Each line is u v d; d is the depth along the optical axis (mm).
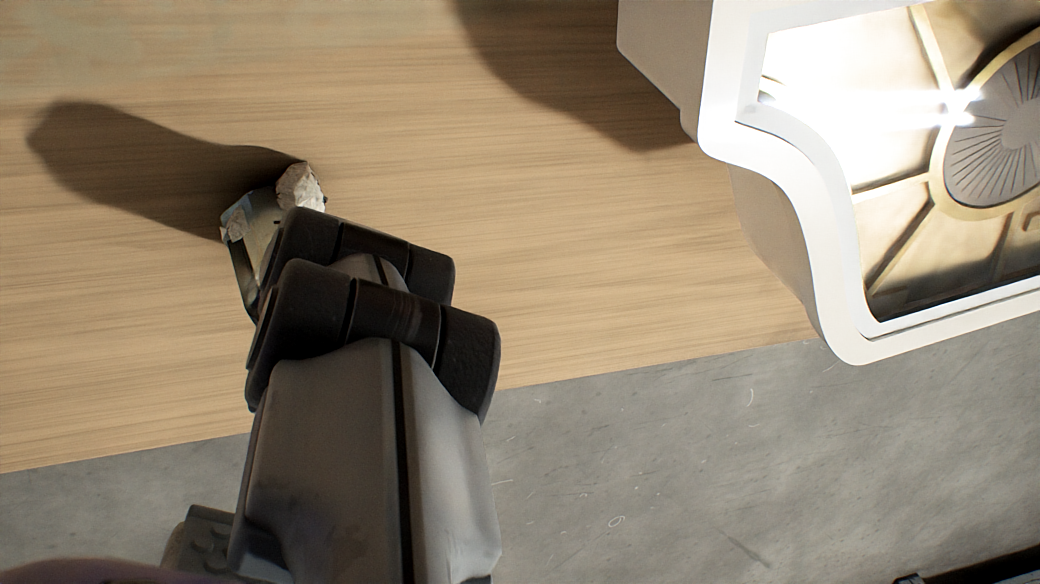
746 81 185
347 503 58
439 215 275
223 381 283
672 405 1833
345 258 100
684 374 1789
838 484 2255
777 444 2052
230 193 247
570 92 266
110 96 221
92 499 1448
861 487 2304
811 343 1875
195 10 216
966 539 2715
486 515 66
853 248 228
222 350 276
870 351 255
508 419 1684
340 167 254
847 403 2055
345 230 104
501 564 1948
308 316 76
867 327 250
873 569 2611
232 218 235
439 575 54
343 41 233
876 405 2103
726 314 349
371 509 57
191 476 1493
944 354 2077
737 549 2267
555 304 314
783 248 244
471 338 81
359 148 253
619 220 302
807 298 238
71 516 1453
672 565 2202
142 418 281
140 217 242
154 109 226
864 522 2422
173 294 259
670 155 293
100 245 243
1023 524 2799
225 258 258
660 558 2163
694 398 1845
